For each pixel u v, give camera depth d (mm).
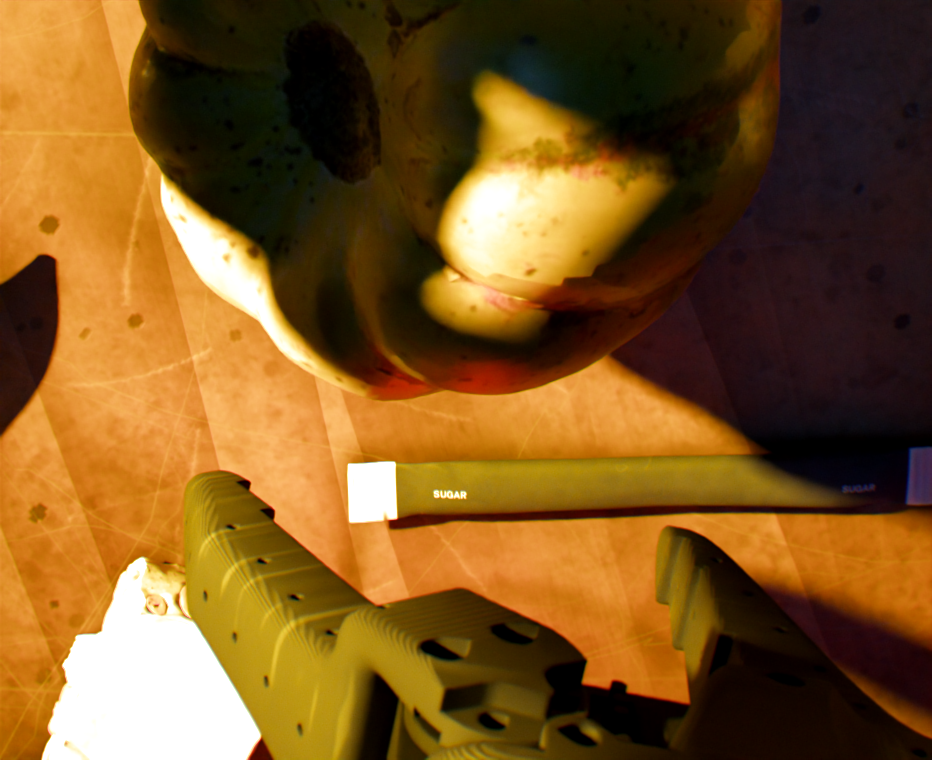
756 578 361
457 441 352
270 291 268
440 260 245
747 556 359
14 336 346
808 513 356
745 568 360
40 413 351
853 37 322
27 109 330
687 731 203
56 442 353
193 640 346
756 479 346
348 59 252
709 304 340
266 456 354
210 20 254
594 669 369
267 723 239
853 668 368
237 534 257
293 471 355
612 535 358
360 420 350
